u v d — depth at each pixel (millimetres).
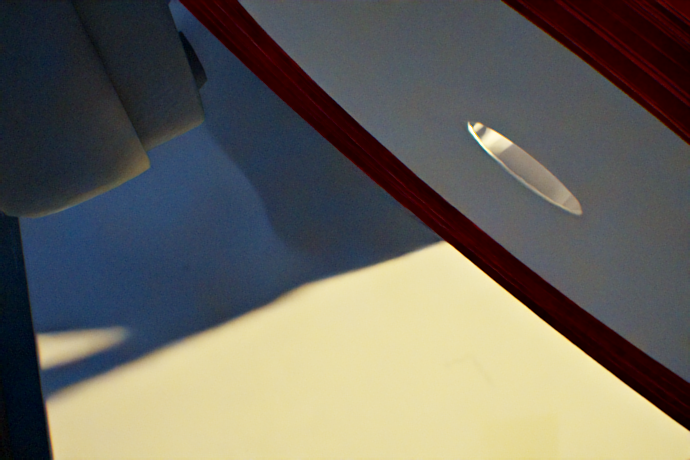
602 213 70
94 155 59
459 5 56
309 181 382
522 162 79
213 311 390
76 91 53
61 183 60
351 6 70
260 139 378
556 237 86
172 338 392
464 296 393
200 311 390
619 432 406
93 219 381
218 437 400
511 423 403
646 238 68
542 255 95
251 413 399
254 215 383
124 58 54
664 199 59
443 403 401
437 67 68
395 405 400
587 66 51
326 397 398
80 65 52
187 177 380
